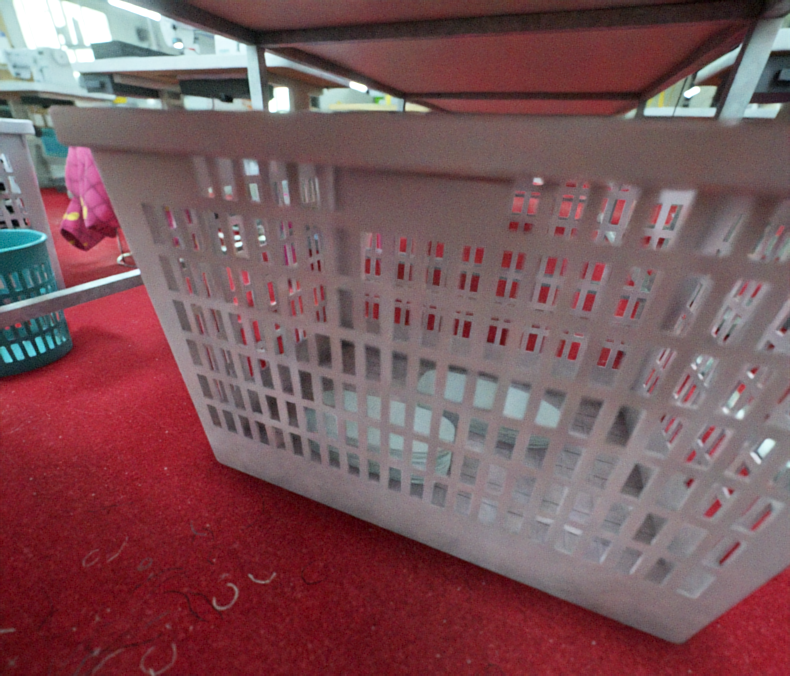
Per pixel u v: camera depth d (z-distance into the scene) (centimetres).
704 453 47.3
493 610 43.1
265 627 40.6
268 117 26.8
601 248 24.7
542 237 25.7
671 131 19.1
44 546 47.4
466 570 47.1
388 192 28.2
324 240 32.5
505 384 32.8
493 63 126.1
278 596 43.4
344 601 43.3
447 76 152.3
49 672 36.4
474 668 38.2
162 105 187.3
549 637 41.0
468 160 23.1
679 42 94.0
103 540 48.5
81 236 143.8
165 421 69.2
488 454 37.6
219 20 92.2
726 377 25.7
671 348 26.1
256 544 48.9
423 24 87.4
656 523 53.4
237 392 64.4
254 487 56.9
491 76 147.8
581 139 20.6
